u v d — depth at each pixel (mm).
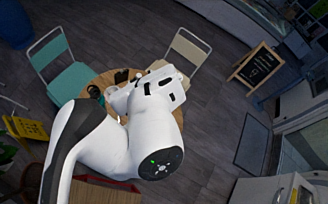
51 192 124
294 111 1857
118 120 793
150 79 374
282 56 3669
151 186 1372
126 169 210
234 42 2876
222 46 2653
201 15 2880
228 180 1623
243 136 1942
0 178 882
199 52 1240
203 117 1871
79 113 182
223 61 2464
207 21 2896
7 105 1140
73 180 702
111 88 820
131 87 382
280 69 3207
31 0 1836
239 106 2149
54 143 163
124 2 2396
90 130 186
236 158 1770
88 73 1152
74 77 1101
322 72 3284
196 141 1710
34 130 1008
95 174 1263
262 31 2494
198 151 1667
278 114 2296
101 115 208
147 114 227
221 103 2057
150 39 2155
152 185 1379
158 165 189
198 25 2710
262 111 2286
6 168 921
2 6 1003
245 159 1805
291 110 1998
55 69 1530
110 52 1853
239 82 2374
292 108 1993
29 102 1278
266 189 1077
